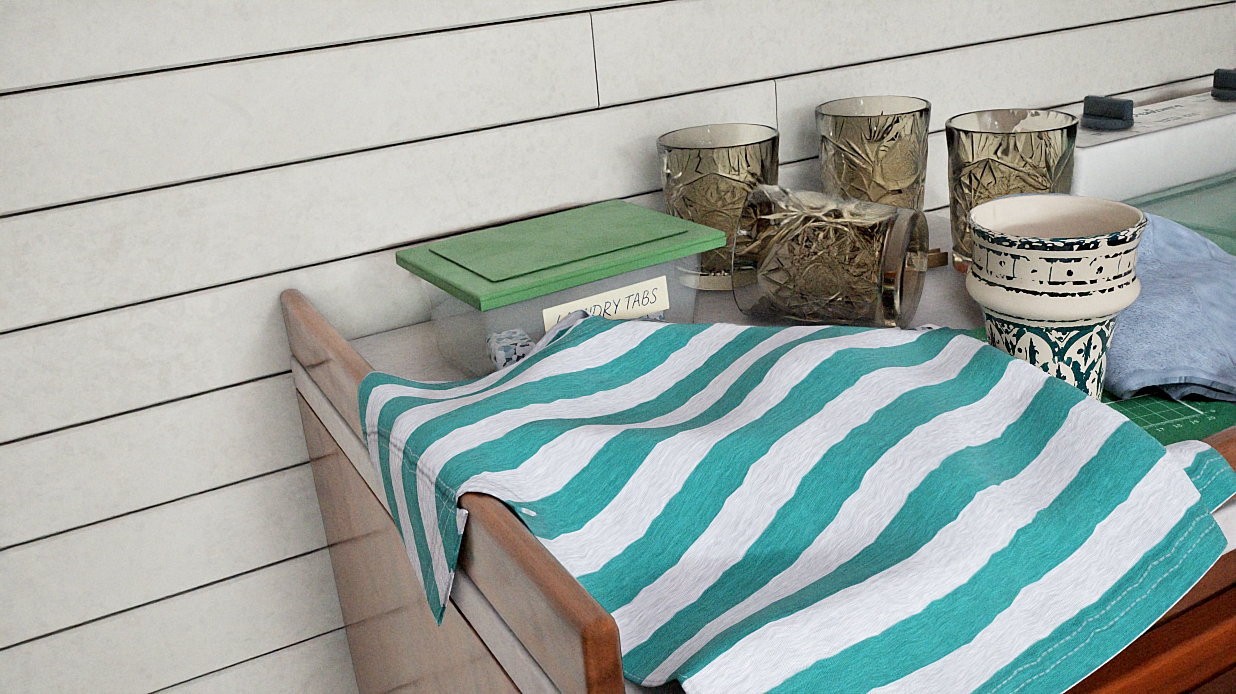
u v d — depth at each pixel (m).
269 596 0.810
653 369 0.580
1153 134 0.927
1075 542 0.423
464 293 0.629
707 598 0.432
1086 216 0.545
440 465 0.480
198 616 0.789
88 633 0.755
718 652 0.371
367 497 0.632
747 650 0.370
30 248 0.673
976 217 0.538
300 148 0.732
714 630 0.402
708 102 0.865
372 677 0.781
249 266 0.738
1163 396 0.582
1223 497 0.452
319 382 0.686
